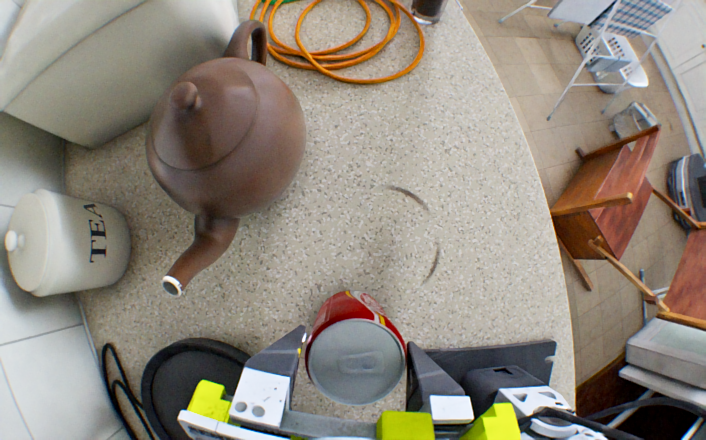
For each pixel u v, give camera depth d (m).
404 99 0.310
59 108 0.180
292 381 0.147
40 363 0.173
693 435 0.530
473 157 0.310
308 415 0.128
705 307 0.583
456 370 0.286
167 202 0.289
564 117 1.312
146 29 0.162
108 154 0.287
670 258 1.325
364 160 0.303
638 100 1.384
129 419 0.266
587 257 1.124
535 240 0.309
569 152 1.299
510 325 0.302
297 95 0.304
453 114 0.312
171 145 0.169
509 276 0.305
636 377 1.088
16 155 0.186
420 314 0.297
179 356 0.265
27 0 0.110
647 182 0.973
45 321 0.202
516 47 1.323
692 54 1.000
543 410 0.170
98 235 0.222
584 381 1.233
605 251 0.973
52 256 0.162
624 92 1.375
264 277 0.291
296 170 0.238
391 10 0.318
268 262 0.292
